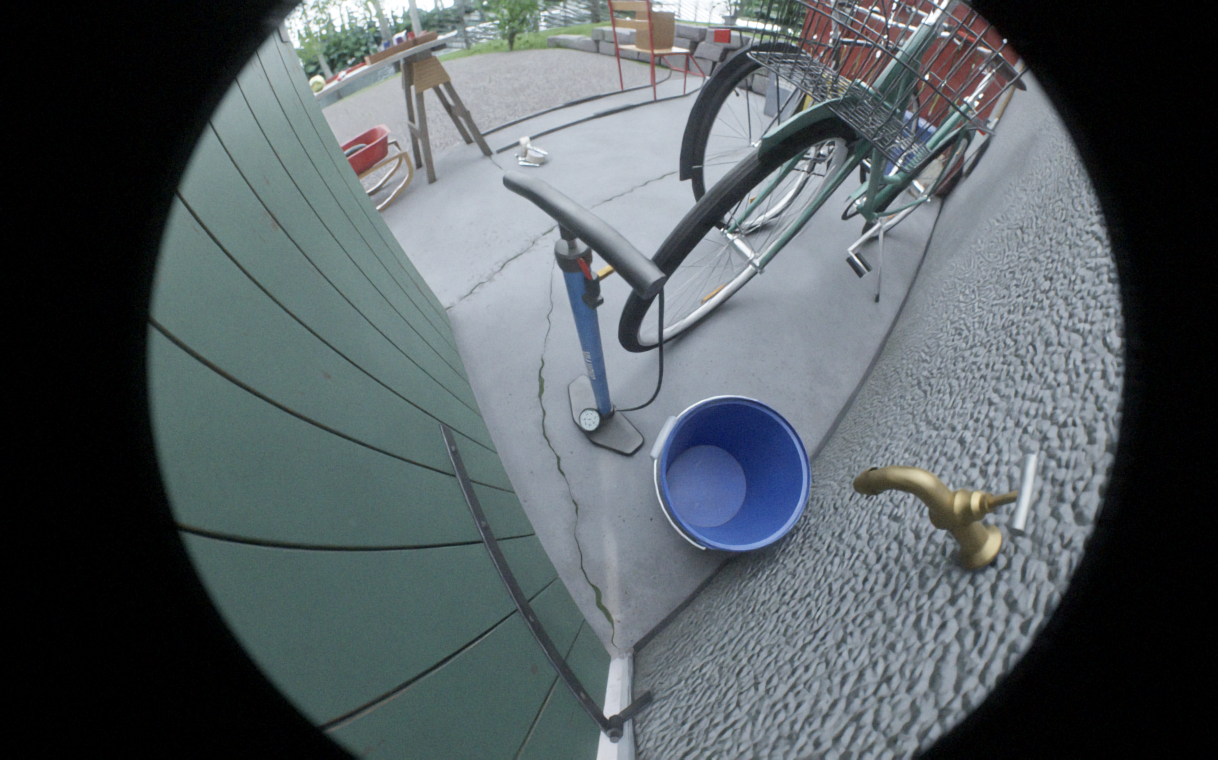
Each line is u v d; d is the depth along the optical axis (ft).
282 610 0.254
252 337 0.477
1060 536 0.258
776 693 0.661
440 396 1.814
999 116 2.665
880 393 2.247
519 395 2.775
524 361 2.945
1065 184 0.663
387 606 0.528
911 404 1.590
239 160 0.434
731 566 2.025
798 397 2.813
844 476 1.733
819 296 3.448
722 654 1.106
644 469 2.489
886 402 1.998
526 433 2.607
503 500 1.917
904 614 0.563
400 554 0.711
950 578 0.518
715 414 2.039
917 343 2.147
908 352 2.233
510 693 0.669
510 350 3.001
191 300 0.277
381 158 3.774
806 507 1.854
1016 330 0.872
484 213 4.110
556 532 2.226
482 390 2.787
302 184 0.868
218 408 0.315
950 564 0.556
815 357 3.033
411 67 3.550
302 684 0.180
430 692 0.430
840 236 4.073
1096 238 0.401
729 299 3.367
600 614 1.931
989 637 0.270
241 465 0.332
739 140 5.513
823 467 2.180
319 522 0.485
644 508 2.338
